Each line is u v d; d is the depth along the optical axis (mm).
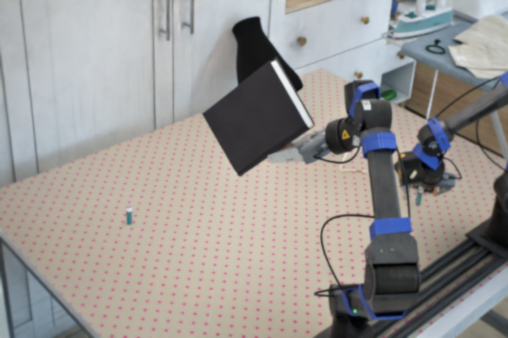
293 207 2085
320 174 2232
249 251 1915
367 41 3411
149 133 2373
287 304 1761
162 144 2323
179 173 2194
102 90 2333
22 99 2146
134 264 1848
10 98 2118
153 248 1903
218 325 1692
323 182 2198
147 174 2180
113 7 2244
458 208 2127
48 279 1786
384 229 1273
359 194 2157
